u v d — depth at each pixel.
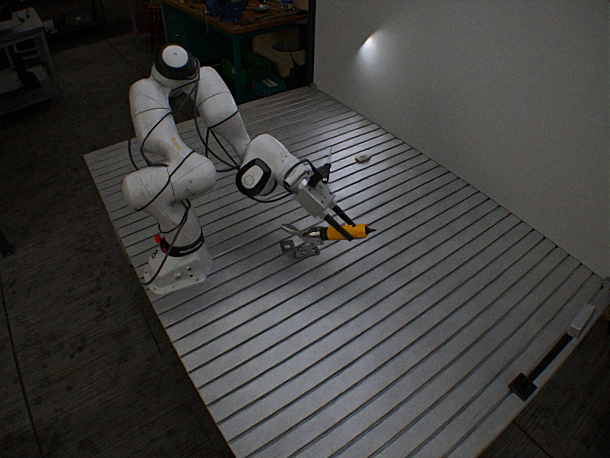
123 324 1.985
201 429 1.617
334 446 0.892
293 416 0.945
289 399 0.977
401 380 1.017
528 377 0.945
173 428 1.613
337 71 2.073
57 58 4.847
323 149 1.823
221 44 3.734
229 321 1.143
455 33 1.405
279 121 1.991
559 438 1.560
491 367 1.039
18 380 1.713
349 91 2.059
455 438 0.900
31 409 1.616
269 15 2.966
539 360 1.061
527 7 1.136
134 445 1.547
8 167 3.001
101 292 2.128
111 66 4.536
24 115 3.667
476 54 1.370
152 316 2.029
